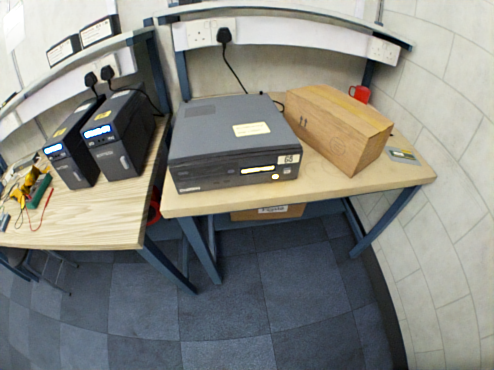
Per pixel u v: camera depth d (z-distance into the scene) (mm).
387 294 867
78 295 934
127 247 443
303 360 785
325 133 513
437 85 435
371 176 514
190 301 1010
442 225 531
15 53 281
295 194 472
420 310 591
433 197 580
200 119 524
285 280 1094
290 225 1334
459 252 428
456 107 380
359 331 851
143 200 513
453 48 276
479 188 339
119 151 475
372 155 505
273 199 471
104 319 869
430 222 601
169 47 649
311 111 517
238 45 697
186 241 1064
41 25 283
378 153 539
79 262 1095
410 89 589
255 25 466
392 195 852
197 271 1130
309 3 549
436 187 559
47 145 374
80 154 470
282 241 1259
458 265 423
